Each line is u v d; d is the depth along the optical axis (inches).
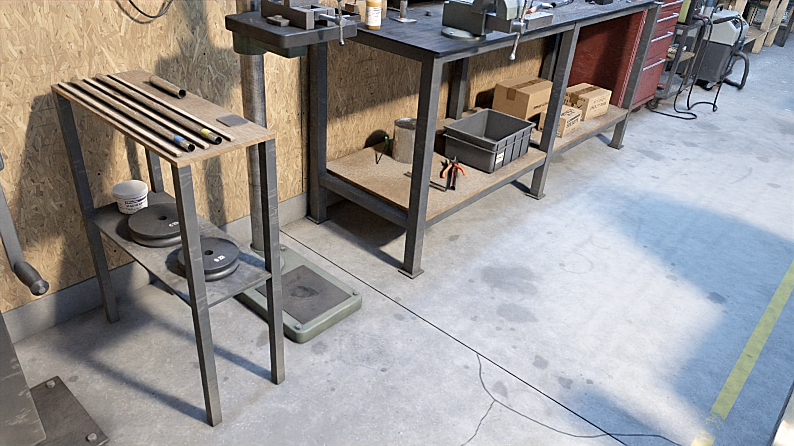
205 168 82.27
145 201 68.90
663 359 76.89
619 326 82.12
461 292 86.40
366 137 105.98
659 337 80.66
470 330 79.23
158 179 72.39
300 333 73.82
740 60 225.10
